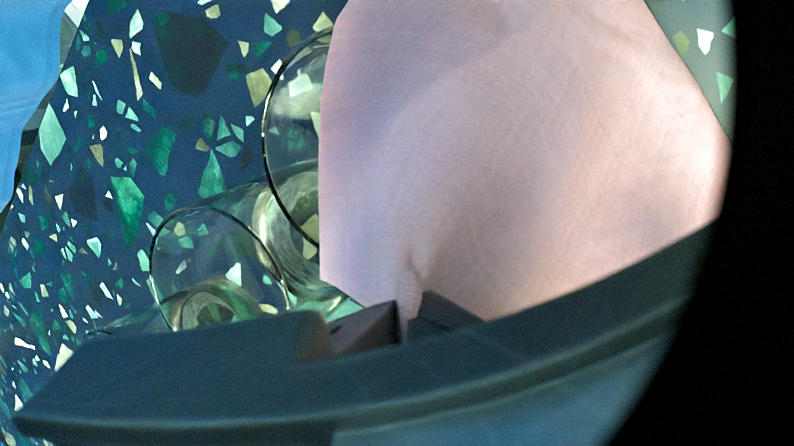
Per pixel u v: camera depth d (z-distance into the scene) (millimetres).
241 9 308
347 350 51
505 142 94
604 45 117
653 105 113
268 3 293
